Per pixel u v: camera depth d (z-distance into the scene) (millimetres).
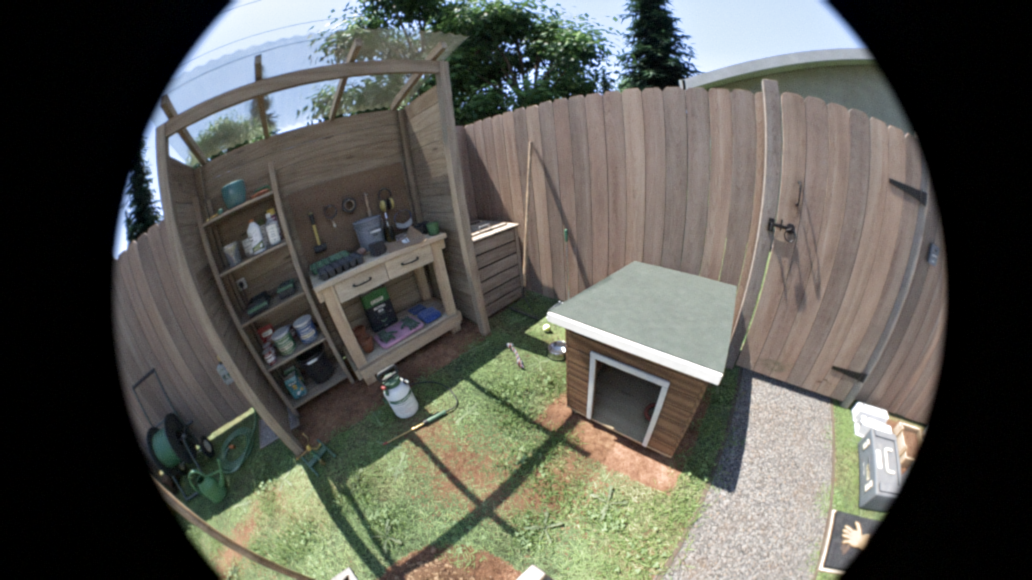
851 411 847
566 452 1274
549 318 1150
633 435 1240
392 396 1434
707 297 1225
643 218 1720
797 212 930
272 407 1199
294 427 1367
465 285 2253
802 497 633
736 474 930
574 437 1336
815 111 610
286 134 1224
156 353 623
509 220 2615
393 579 649
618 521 880
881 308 626
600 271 2155
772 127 845
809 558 330
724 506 809
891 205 437
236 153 961
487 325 2272
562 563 762
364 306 1989
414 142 1922
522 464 1225
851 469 551
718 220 1368
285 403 1377
